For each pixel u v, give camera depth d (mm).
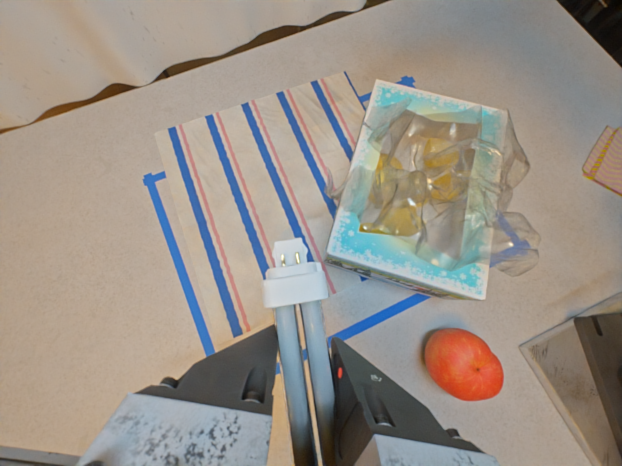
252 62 463
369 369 110
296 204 388
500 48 471
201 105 439
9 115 407
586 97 442
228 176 403
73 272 365
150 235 379
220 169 407
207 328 345
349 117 431
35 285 361
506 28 483
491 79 453
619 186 394
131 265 368
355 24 487
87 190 398
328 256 296
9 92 388
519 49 470
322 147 417
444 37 478
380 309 352
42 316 350
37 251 373
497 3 500
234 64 462
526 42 474
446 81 452
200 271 365
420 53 468
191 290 358
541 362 320
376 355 336
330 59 465
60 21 351
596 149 413
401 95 336
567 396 310
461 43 474
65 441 312
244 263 367
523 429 315
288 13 467
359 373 105
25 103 410
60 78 400
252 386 85
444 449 73
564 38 476
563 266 367
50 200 394
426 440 76
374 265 278
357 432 83
